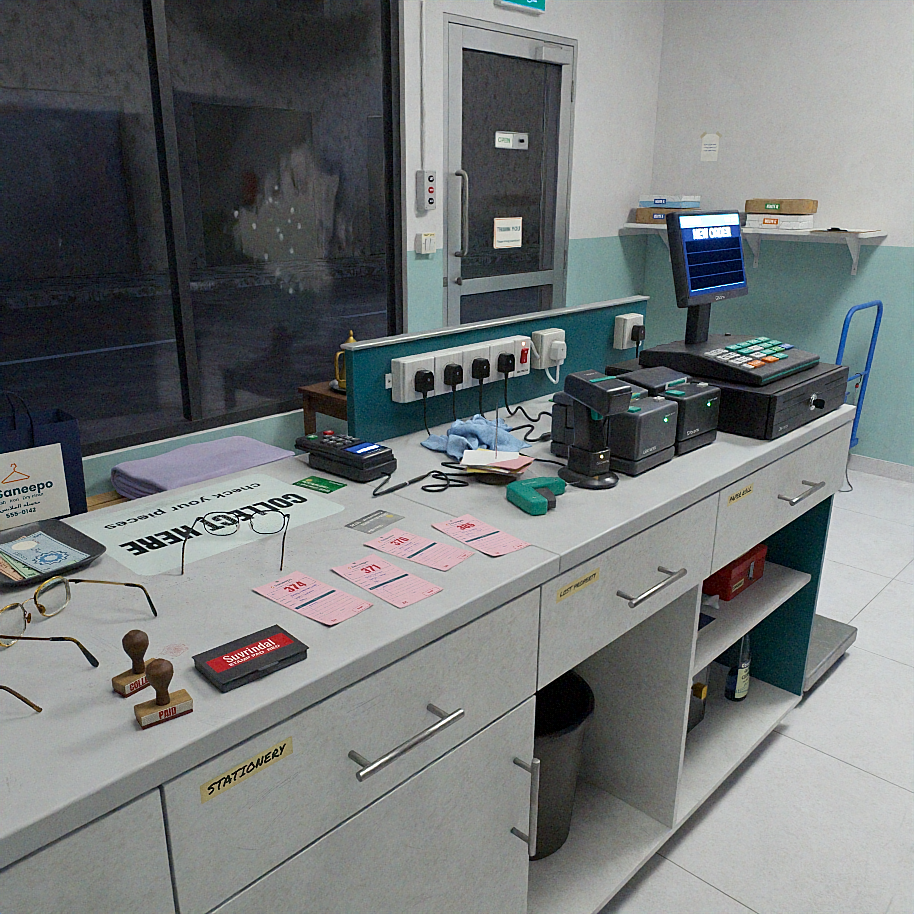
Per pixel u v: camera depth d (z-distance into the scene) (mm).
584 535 1269
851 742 2252
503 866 1285
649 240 4934
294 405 3376
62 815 717
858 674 2566
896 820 1976
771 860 1857
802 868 1836
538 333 1995
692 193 4685
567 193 4304
